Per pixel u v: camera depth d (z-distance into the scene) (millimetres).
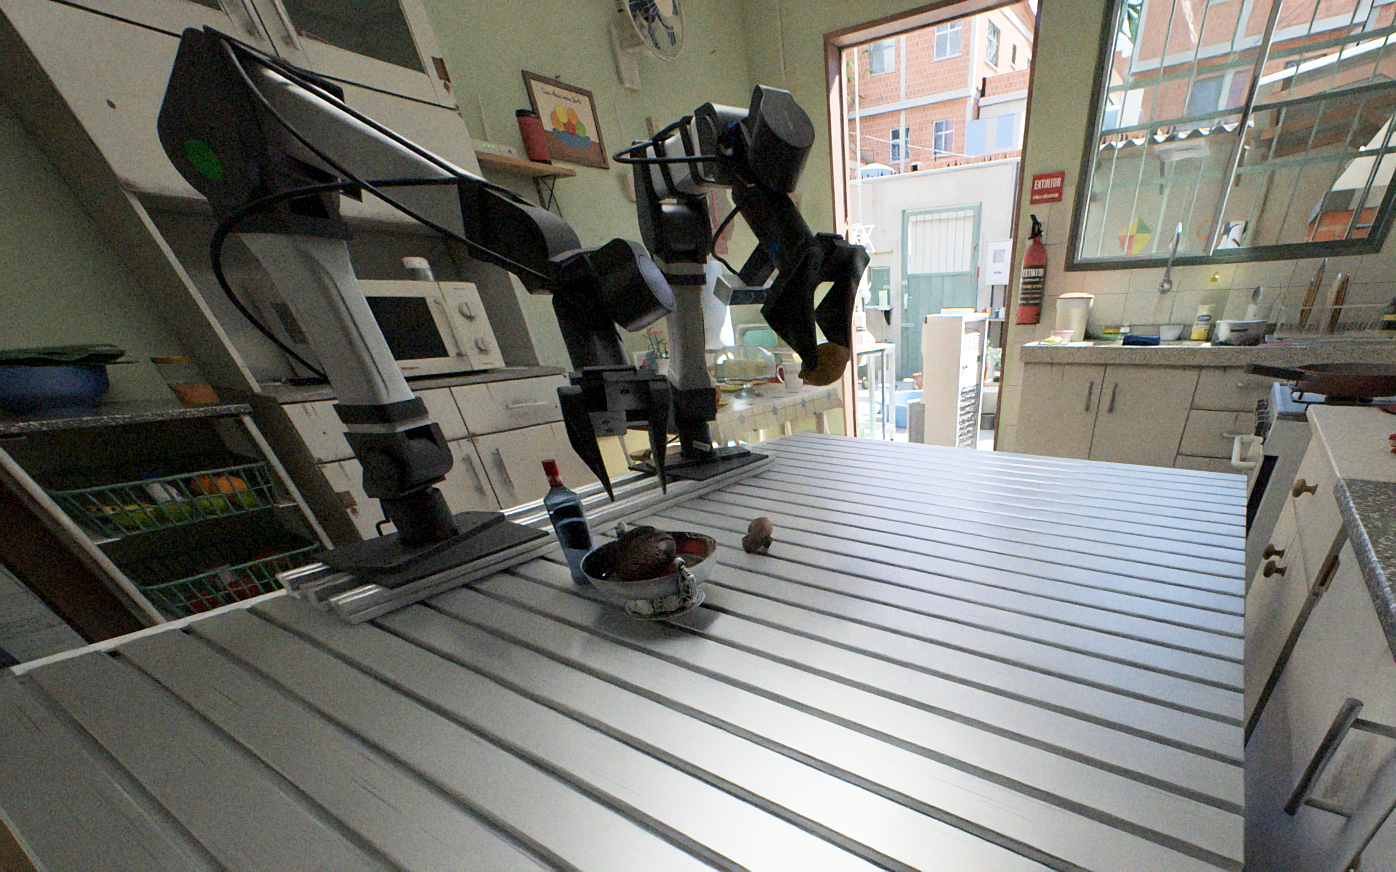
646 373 561
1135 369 2176
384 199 453
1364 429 957
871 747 442
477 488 1845
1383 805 446
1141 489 997
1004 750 436
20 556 1433
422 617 643
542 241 526
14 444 1394
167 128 492
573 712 493
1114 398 2259
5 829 1379
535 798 404
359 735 487
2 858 1308
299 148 506
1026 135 2398
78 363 1284
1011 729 457
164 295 1436
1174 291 2399
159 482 1374
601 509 874
